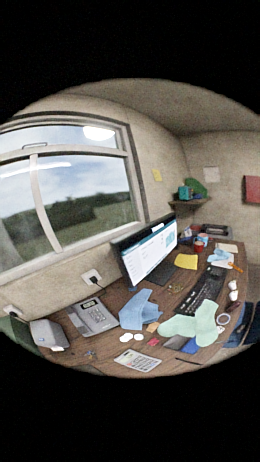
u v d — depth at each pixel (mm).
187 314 288
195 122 529
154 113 458
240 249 647
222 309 252
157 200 789
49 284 328
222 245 783
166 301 404
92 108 204
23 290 225
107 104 228
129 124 439
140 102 266
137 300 422
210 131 649
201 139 829
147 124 548
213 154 879
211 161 961
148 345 159
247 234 1016
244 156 596
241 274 410
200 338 134
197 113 331
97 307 355
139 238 410
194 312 285
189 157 1126
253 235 947
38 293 278
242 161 663
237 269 457
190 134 865
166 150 798
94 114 250
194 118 447
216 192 1144
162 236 561
